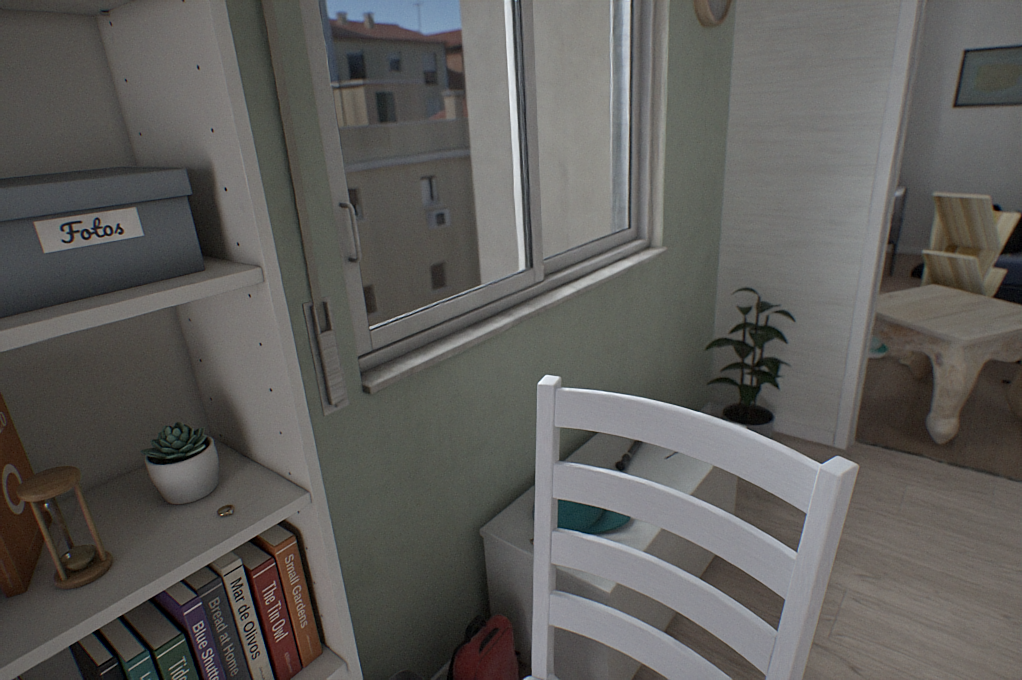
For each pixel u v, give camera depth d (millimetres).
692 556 1840
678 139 2210
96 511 802
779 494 831
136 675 715
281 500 802
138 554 716
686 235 2425
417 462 1434
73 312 568
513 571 1576
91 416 840
